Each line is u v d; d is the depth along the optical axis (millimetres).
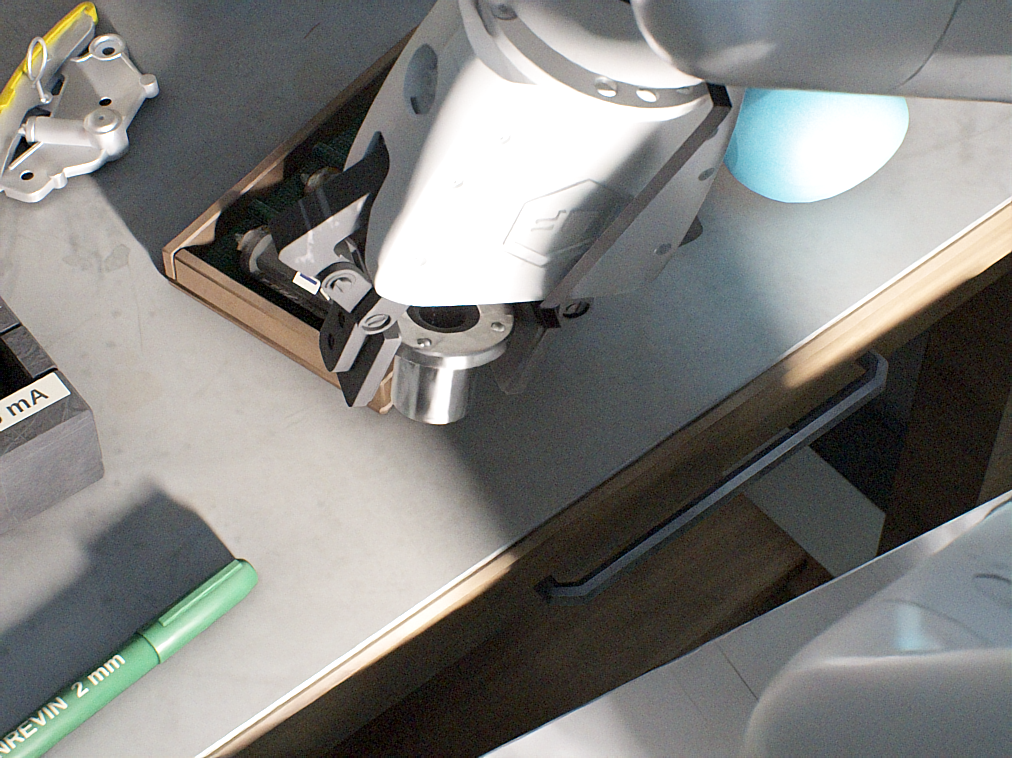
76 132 957
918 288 943
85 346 904
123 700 807
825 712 437
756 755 464
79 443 840
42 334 907
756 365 902
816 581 1532
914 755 407
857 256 938
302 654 819
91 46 996
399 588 837
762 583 1509
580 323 914
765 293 925
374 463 871
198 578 838
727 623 1504
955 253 947
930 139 979
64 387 838
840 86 528
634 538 1530
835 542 1817
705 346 908
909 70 522
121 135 956
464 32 638
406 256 679
